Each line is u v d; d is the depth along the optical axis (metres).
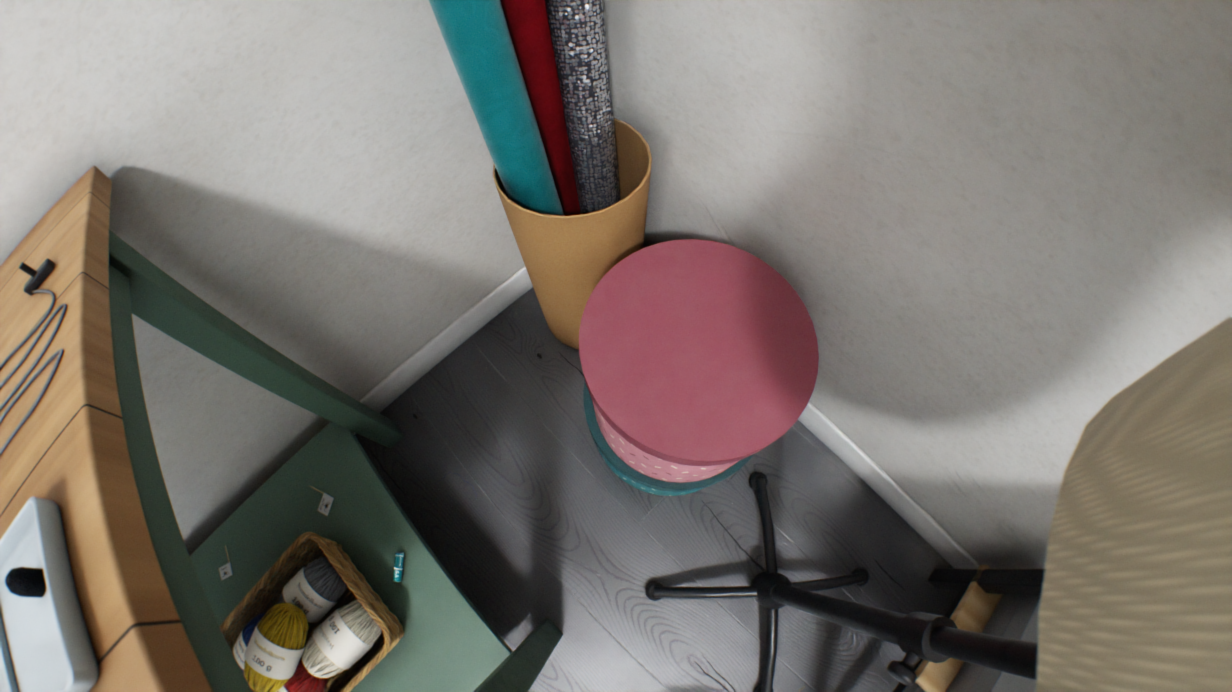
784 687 0.676
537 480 0.861
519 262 0.959
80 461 0.127
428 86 0.511
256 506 0.661
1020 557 0.565
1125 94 0.179
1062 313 0.325
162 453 0.505
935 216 0.392
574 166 0.671
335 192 0.516
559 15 0.458
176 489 0.563
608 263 0.683
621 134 0.668
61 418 0.136
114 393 0.166
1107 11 0.155
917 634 0.285
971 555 0.686
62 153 0.216
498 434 0.902
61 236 0.198
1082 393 0.344
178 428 0.512
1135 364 0.275
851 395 0.716
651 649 0.719
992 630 0.541
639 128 0.679
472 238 0.794
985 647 0.215
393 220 0.627
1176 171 0.173
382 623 0.523
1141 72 0.160
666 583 0.774
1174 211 0.188
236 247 0.446
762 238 0.641
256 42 0.314
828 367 0.720
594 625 0.740
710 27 0.442
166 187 0.330
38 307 0.169
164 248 0.365
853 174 0.443
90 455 0.129
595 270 0.687
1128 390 0.104
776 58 0.412
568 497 0.847
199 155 0.341
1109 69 0.179
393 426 0.868
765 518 0.768
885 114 0.363
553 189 0.636
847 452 0.830
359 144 0.496
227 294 0.473
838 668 0.684
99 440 0.139
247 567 0.610
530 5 0.425
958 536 0.690
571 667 0.705
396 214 0.624
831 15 0.331
